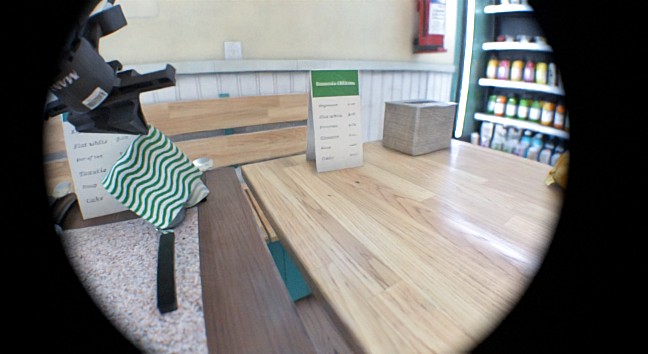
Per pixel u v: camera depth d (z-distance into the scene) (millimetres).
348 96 458
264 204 354
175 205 295
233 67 923
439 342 145
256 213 842
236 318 174
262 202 362
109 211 314
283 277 817
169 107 857
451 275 206
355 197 361
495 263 212
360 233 278
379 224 293
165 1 770
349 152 471
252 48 957
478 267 211
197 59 875
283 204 346
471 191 362
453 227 277
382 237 269
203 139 929
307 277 232
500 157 506
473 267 212
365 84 1265
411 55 1366
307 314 893
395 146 576
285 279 823
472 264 216
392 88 1362
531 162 466
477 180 399
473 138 1720
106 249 240
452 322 160
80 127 210
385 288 200
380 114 1371
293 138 1104
